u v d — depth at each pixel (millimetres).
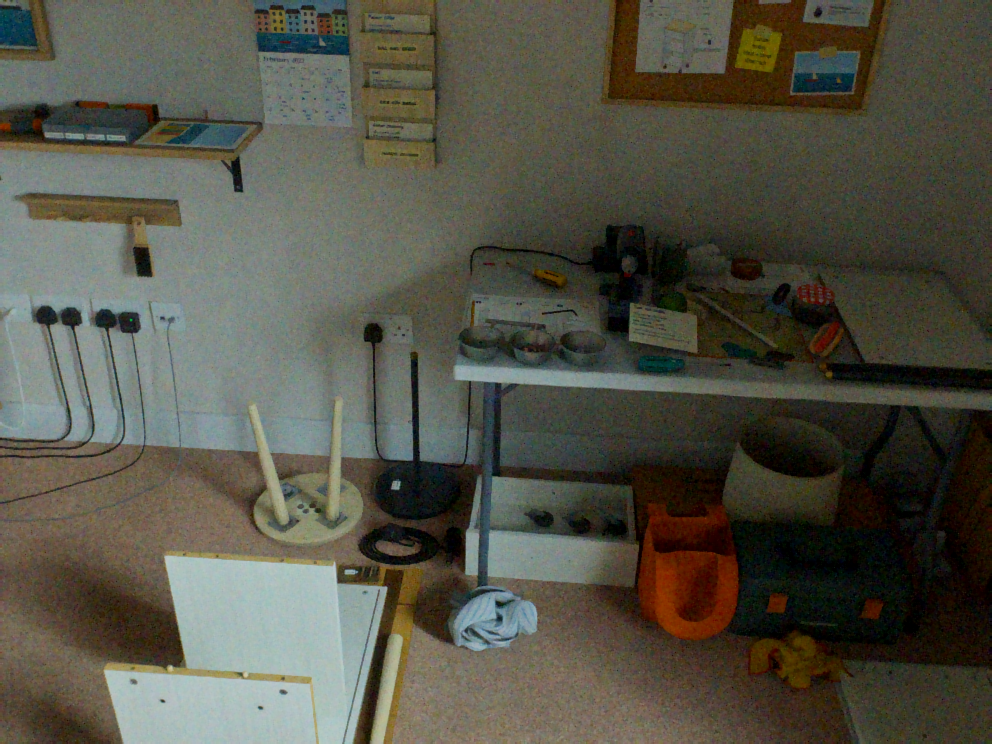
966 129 2291
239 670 2000
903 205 2397
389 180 2447
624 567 2424
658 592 2196
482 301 2230
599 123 2338
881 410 2711
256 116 2381
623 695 2158
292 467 2843
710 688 2182
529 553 2426
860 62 2219
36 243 2602
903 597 2224
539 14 2215
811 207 2415
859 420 2733
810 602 2250
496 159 2401
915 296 2283
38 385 2846
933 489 2741
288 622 1917
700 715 2117
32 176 2501
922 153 2327
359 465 2860
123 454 2874
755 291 2319
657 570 2196
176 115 2393
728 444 2791
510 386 2349
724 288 2328
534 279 2342
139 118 2259
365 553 2534
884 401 1962
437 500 2689
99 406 2869
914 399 1955
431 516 2654
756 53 2221
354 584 2426
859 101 2264
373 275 2589
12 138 2224
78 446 2884
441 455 2869
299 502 2670
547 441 2819
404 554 2534
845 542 2339
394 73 2294
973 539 2492
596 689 2171
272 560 1841
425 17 2222
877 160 2343
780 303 2264
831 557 2291
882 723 2088
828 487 2411
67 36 2308
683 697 2158
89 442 2921
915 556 2559
